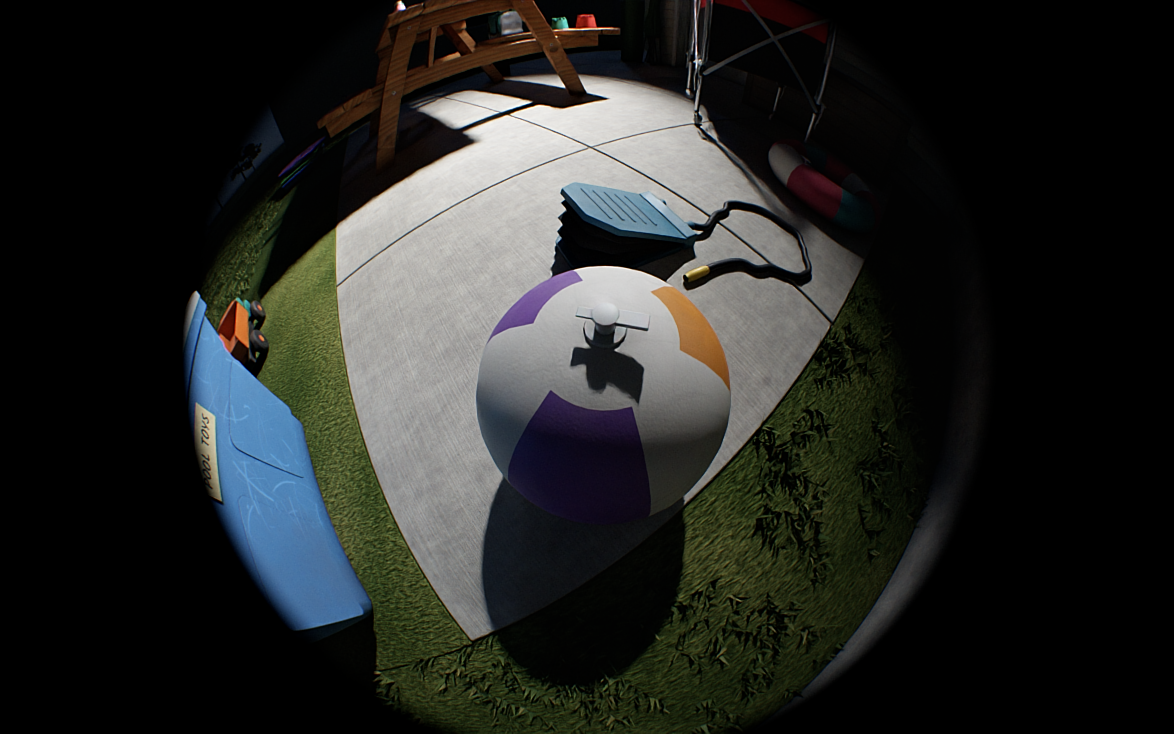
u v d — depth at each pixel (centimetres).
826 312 56.0
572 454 20.8
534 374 21.9
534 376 21.9
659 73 176.4
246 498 16.5
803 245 64.3
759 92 124.3
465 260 65.1
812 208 72.7
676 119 108.7
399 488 41.4
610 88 139.2
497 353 25.1
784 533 36.5
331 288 65.6
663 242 60.0
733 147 95.3
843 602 26.6
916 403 42.9
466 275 62.8
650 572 36.0
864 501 36.1
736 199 75.4
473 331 55.7
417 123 137.0
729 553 36.3
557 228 68.7
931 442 37.7
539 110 117.8
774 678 21.4
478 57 86.5
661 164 84.2
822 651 21.7
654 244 58.9
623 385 20.7
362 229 77.9
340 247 74.8
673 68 199.1
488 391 24.7
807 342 52.4
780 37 52.2
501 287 60.5
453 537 38.1
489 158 91.3
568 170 82.6
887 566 27.1
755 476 41.9
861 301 58.5
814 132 113.9
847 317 56.0
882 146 78.6
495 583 34.8
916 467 36.1
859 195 67.8
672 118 109.2
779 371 49.8
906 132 57.1
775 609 29.8
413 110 166.2
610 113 111.0
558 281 27.2
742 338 53.3
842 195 62.1
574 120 106.7
